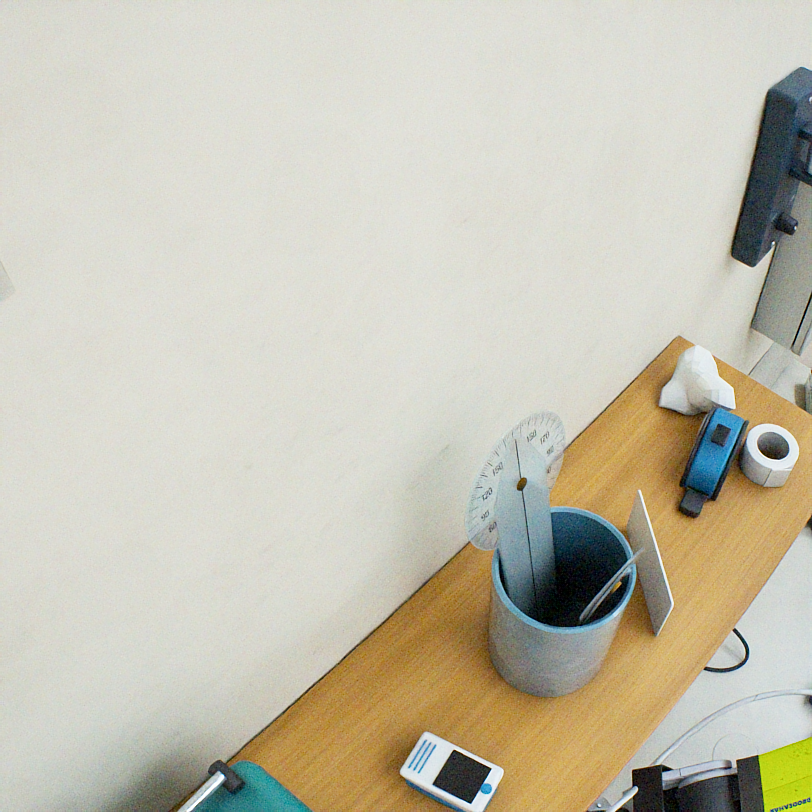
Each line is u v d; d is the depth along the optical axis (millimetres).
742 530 590
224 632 415
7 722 317
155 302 264
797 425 650
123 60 205
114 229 236
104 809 423
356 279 338
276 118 258
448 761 467
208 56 225
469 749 502
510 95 345
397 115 300
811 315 873
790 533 584
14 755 332
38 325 233
